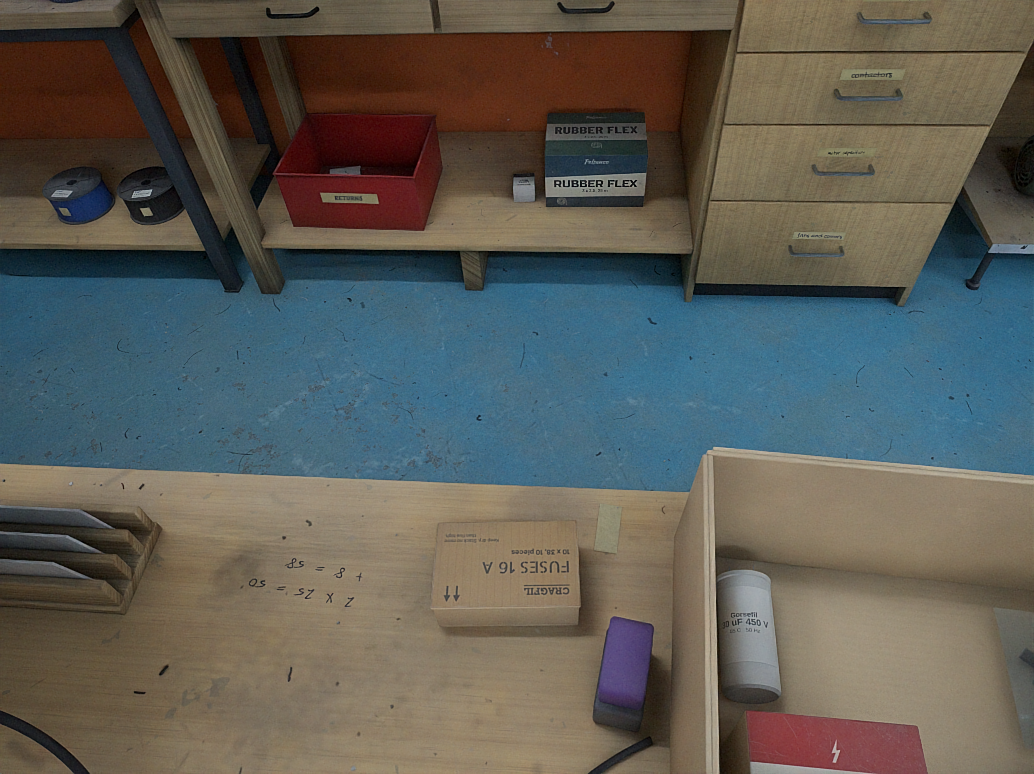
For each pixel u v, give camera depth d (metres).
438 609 0.545
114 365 1.925
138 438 1.767
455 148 2.172
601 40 2.012
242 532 0.638
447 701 0.539
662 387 1.788
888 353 1.822
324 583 0.604
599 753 0.512
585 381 1.812
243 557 0.622
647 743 0.510
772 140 1.560
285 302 2.046
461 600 0.546
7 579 0.570
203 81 1.622
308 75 2.158
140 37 2.105
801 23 1.369
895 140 1.537
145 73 1.613
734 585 0.543
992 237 1.810
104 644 0.579
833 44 1.394
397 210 1.888
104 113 2.308
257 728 0.533
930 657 0.538
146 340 1.978
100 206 2.050
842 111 1.497
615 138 1.882
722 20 1.381
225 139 1.729
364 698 0.544
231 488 0.667
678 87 2.100
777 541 0.563
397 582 0.601
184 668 0.564
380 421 1.764
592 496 0.644
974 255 2.033
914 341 1.843
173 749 0.527
